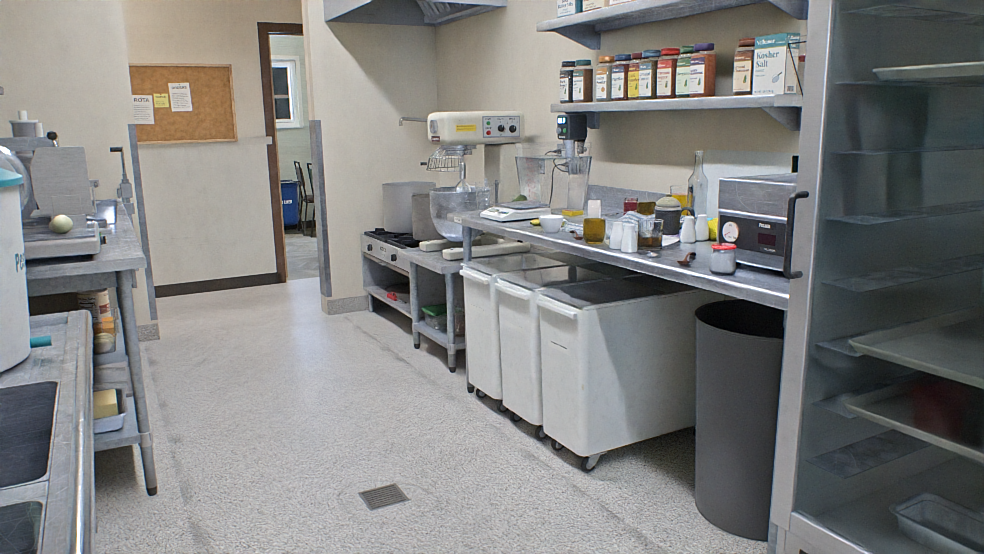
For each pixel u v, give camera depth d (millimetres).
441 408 3430
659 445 3000
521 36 4129
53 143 2936
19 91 4015
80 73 4140
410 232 4843
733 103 2554
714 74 2724
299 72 8960
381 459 2921
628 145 3420
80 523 767
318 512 2529
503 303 3094
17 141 2975
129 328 2508
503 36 4303
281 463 2899
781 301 1786
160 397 3623
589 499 2585
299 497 2632
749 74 2554
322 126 4861
